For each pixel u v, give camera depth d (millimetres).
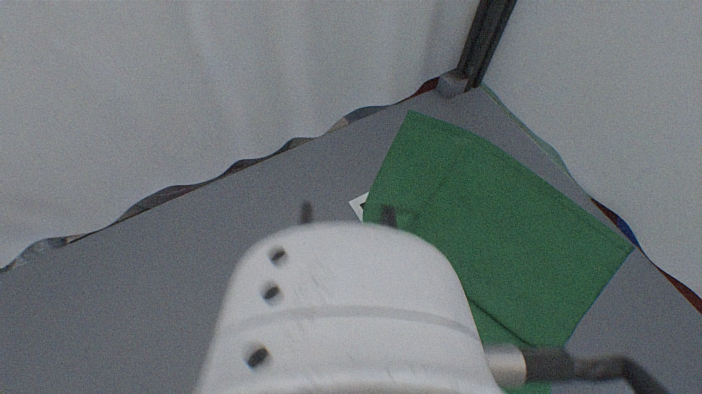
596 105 523
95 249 521
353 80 594
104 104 410
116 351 456
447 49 652
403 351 74
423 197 557
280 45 460
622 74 472
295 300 84
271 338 78
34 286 493
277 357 73
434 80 1990
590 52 493
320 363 70
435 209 562
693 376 454
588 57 498
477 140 628
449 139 628
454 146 610
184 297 491
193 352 458
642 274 519
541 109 606
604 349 469
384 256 95
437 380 59
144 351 457
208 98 472
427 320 83
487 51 620
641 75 447
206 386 76
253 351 73
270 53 463
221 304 488
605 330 480
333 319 79
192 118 471
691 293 1436
